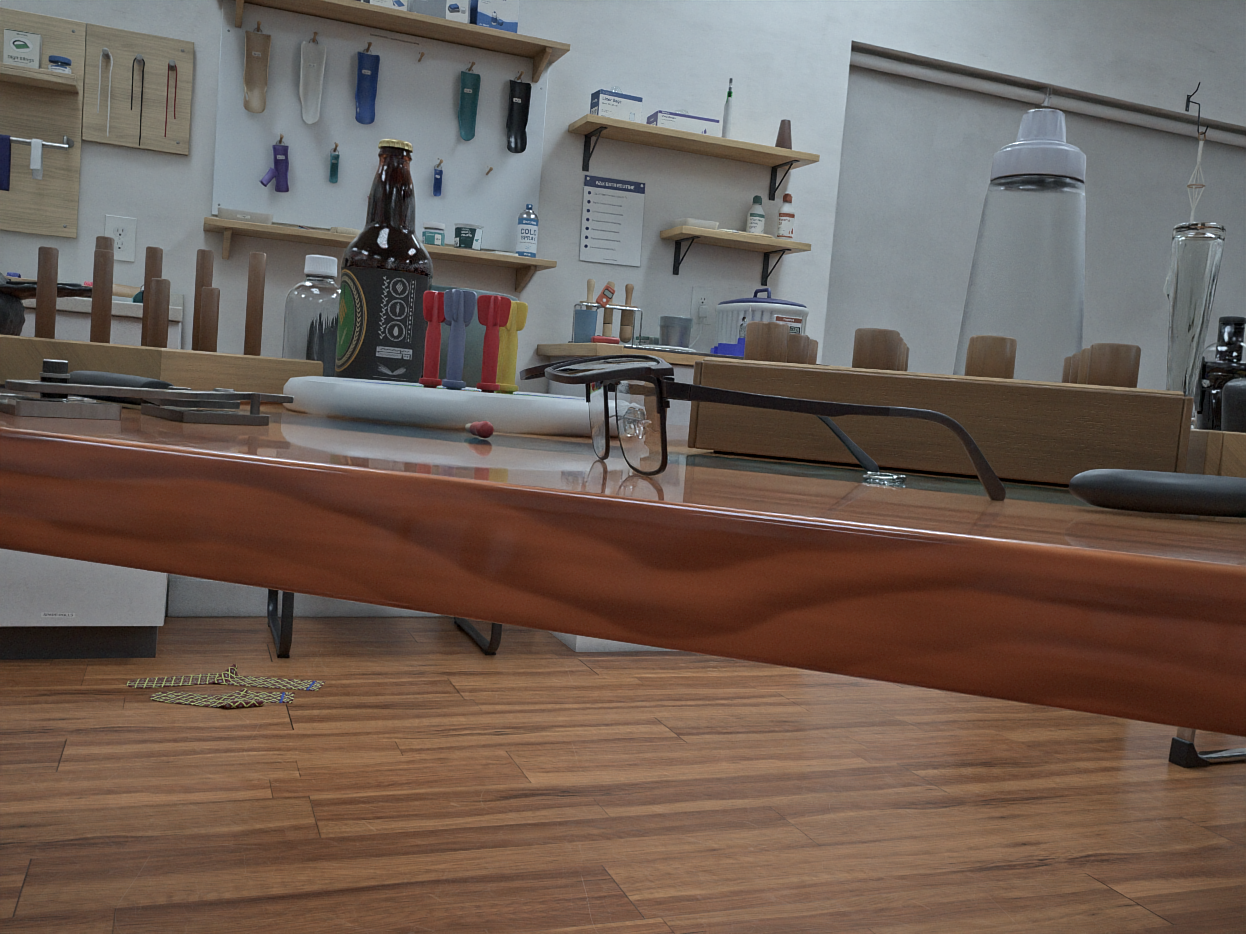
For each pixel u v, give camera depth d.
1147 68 4.527
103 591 2.770
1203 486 0.430
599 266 3.764
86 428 0.436
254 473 0.373
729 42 3.860
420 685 2.846
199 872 1.726
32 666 2.740
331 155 3.397
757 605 0.325
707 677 3.164
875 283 4.259
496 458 0.456
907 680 0.313
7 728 2.293
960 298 4.405
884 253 4.261
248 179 3.325
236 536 0.376
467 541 0.351
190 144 3.275
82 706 2.469
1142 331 4.756
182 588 3.366
